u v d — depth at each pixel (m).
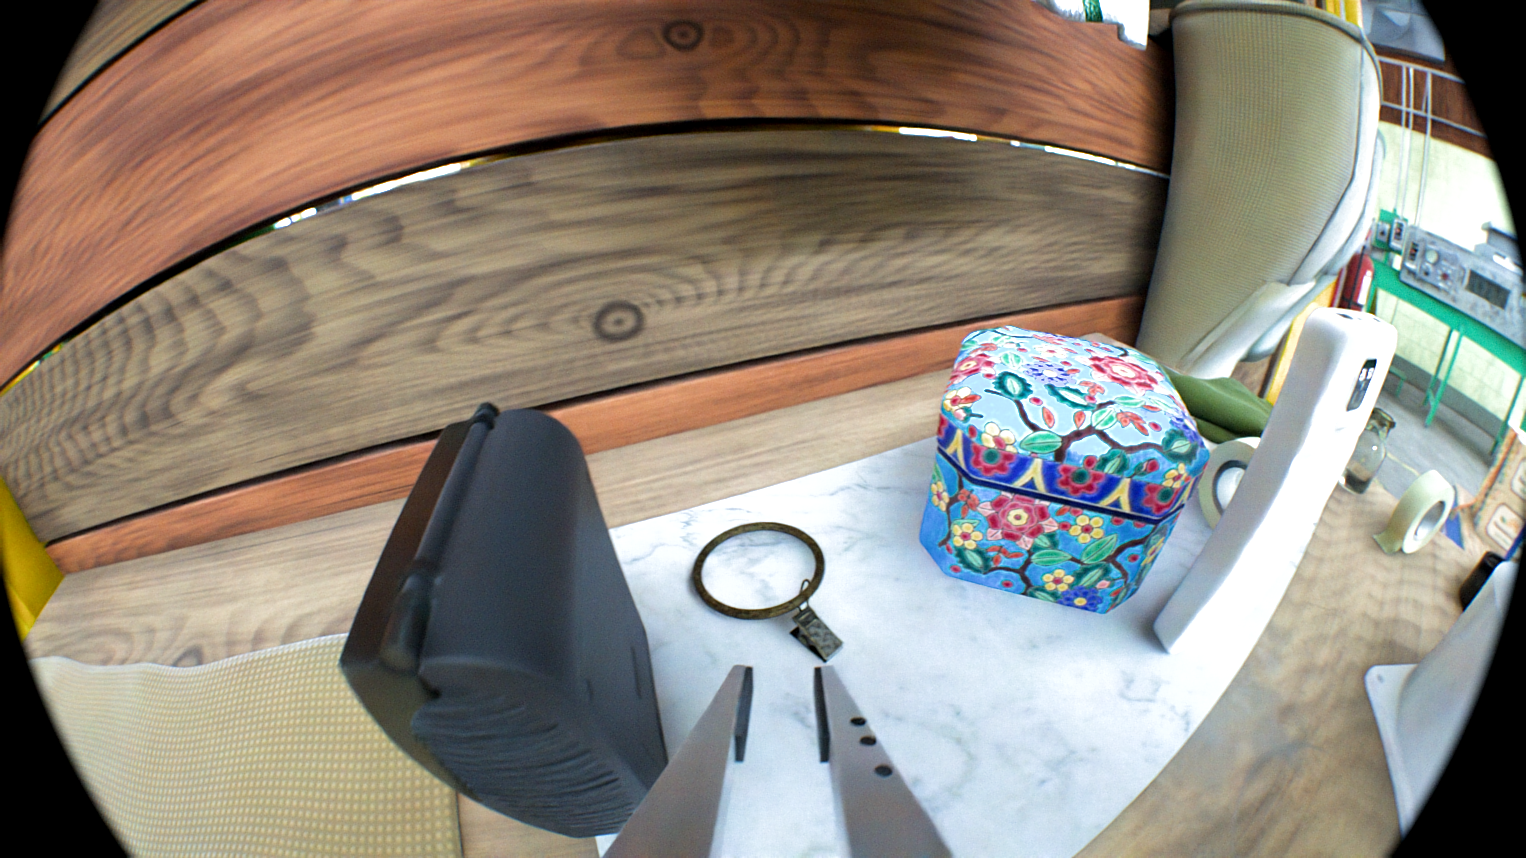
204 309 0.154
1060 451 0.141
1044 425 0.145
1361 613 0.103
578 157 0.217
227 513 0.202
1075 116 0.313
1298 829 0.050
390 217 0.191
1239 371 0.800
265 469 0.207
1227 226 0.300
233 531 0.208
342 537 0.219
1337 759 0.060
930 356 0.367
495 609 0.062
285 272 0.174
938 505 0.190
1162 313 0.406
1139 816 0.085
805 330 0.315
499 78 0.182
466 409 0.253
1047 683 0.137
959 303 0.354
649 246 0.254
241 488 0.204
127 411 0.138
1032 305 0.388
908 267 0.322
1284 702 0.093
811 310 0.310
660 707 0.146
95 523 0.133
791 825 0.107
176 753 0.071
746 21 0.211
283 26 0.114
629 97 0.212
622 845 0.051
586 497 0.118
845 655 0.162
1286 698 0.094
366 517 0.237
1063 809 0.096
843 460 0.275
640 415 0.299
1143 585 0.165
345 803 0.091
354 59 0.144
